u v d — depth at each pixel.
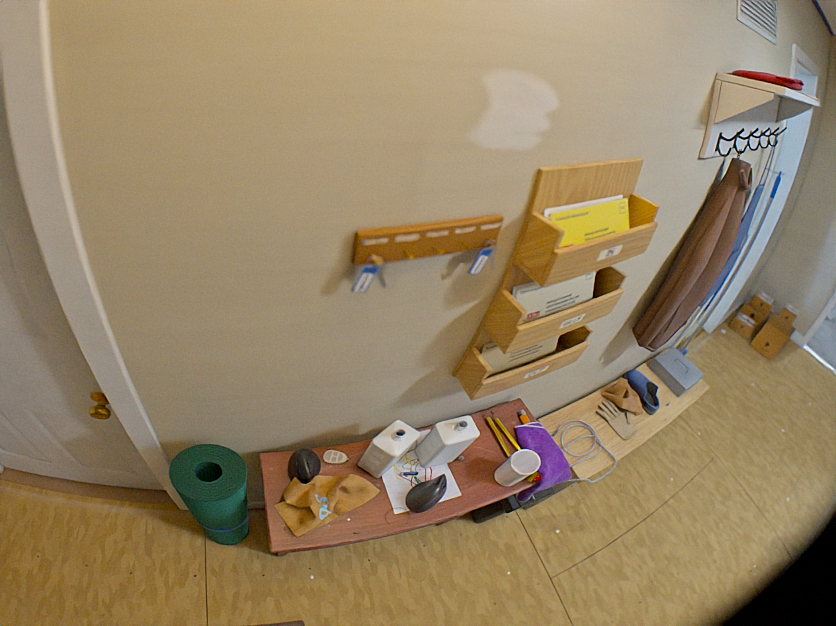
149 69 0.408
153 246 0.480
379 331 0.565
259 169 0.453
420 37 0.411
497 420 0.664
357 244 0.482
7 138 0.508
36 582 0.437
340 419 0.672
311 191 0.466
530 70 0.431
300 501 0.515
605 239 0.432
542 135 0.464
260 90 0.423
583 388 0.849
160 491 0.993
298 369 0.586
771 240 0.895
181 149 0.439
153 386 0.588
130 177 0.447
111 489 0.972
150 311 0.519
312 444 0.716
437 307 0.558
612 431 0.647
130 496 0.949
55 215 0.442
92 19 0.385
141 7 0.385
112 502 0.908
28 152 0.414
